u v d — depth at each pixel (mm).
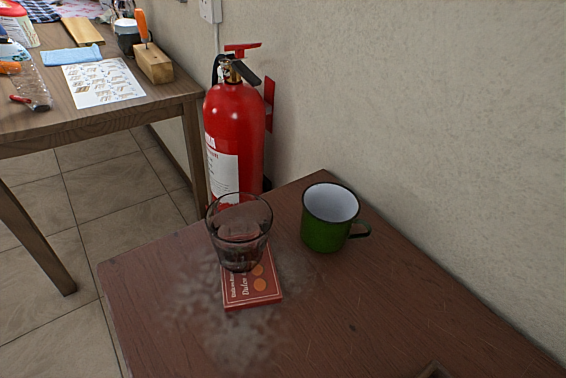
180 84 1113
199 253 504
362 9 486
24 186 1757
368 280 488
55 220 1600
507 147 385
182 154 1715
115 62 1209
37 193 1725
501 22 351
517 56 349
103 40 1315
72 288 1310
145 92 1055
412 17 427
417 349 417
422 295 475
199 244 516
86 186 1786
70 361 1151
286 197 608
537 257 403
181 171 1841
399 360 406
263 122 743
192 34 1053
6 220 1006
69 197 1718
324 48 580
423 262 519
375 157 567
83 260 1445
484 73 379
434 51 418
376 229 564
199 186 1379
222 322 427
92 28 1405
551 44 329
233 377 380
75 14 1563
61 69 1137
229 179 797
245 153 751
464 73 397
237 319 431
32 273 1386
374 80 513
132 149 2054
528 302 433
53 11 1510
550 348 439
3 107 932
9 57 826
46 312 1270
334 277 488
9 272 1388
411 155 503
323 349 410
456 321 449
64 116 923
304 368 392
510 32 348
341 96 585
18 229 1042
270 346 409
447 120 435
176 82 1122
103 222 1609
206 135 752
